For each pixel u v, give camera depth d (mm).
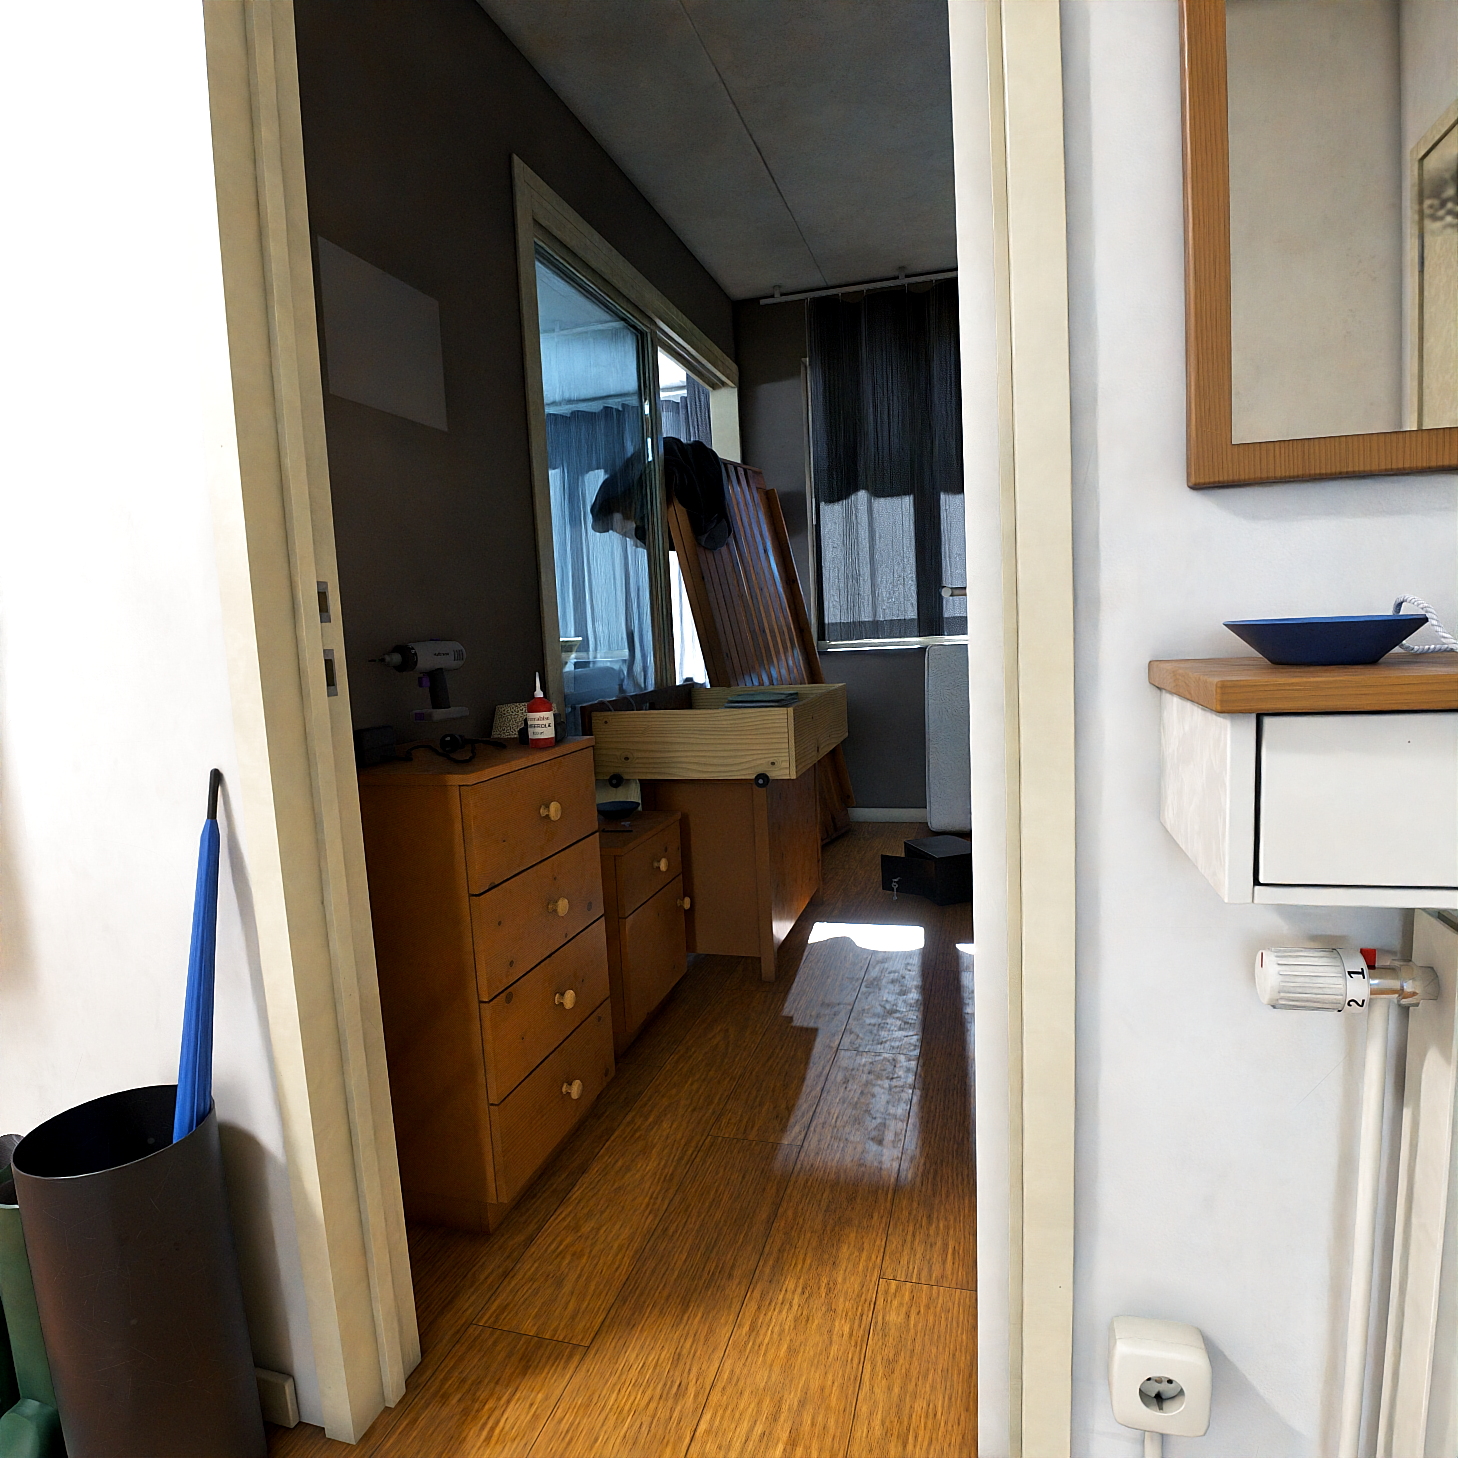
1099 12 712
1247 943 769
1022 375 752
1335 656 595
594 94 2659
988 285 879
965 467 906
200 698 1048
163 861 1095
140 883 1110
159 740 1073
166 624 1049
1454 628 698
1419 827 516
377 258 1856
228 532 994
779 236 3732
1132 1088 810
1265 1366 806
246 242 988
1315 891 537
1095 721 781
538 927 1617
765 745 2416
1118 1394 803
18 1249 1030
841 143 3012
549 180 2599
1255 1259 798
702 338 3934
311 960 1073
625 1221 1545
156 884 1103
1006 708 849
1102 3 711
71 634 1093
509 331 2374
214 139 944
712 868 2592
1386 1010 678
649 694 2977
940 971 2587
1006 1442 1021
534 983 1599
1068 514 756
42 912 1166
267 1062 1088
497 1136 1481
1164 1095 803
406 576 1944
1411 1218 704
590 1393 1185
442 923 1457
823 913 3165
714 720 2446
